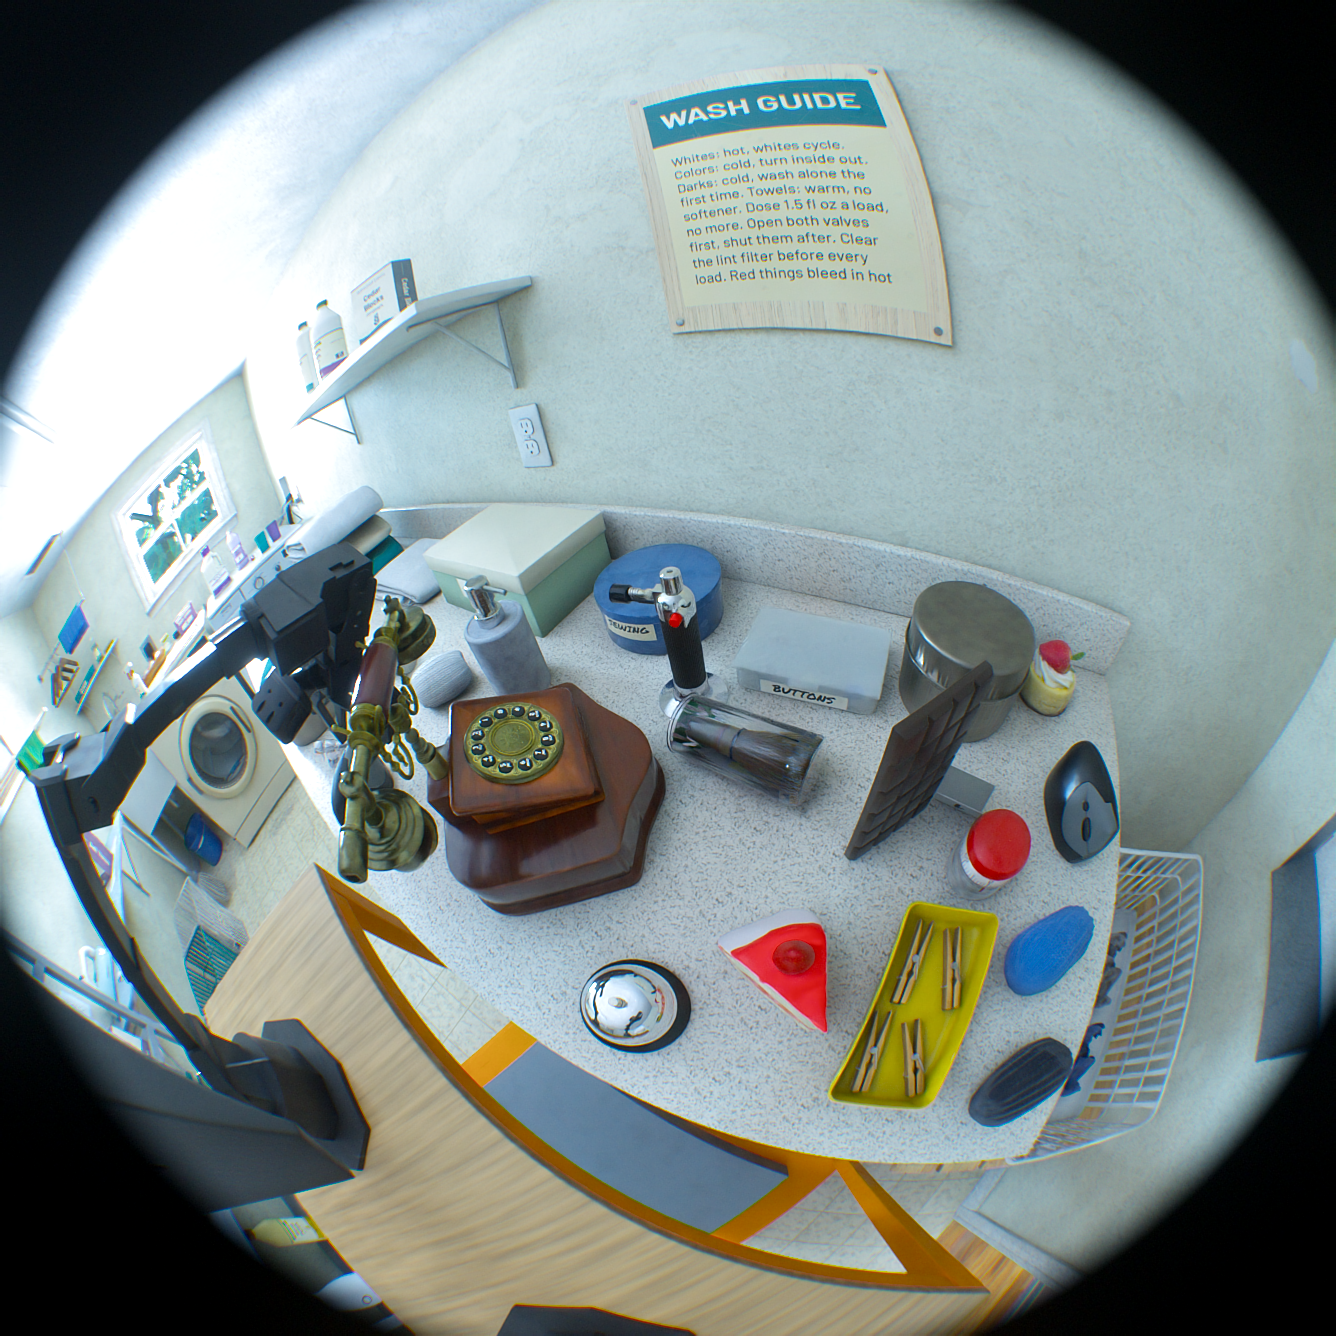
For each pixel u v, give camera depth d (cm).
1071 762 29.5
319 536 70.1
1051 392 27.4
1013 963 20.6
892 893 30.7
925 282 26.8
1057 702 36.9
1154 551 28.4
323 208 28.6
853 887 31.9
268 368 89.4
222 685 118.6
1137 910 45.6
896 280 28.3
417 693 50.1
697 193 28.0
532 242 39.1
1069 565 38.4
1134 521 28.8
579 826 33.2
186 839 104.2
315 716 51.4
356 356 41.5
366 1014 23.5
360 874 16.2
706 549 62.3
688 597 40.0
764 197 26.2
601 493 68.4
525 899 32.1
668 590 39.3
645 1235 8.0
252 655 19.3
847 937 28.9
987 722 36.6
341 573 26.2
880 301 31.0
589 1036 25.1
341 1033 20.8
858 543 50.5
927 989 23.4
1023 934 22.1
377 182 26.0
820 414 44.8
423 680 50.1
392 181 26.8
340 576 25.9
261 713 22.9
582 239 37.5
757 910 32.1
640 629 52.3
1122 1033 23.8
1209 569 22.0
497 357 56.9
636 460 61.2
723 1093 20.6
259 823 139.0
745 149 21.0
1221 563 19.8
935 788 32.4
